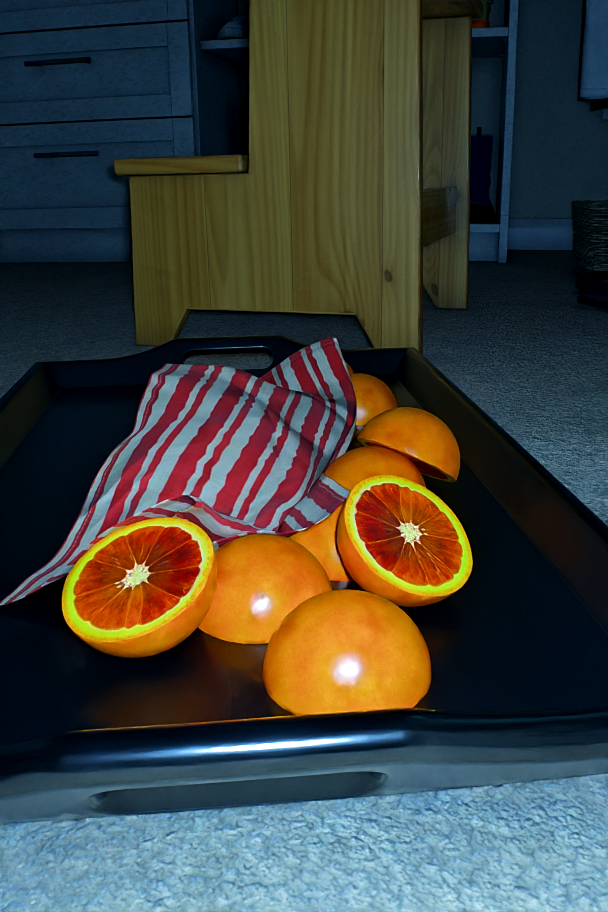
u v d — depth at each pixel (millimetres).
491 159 2208
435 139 1231
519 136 2176
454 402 667
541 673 340
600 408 758
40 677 343
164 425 498
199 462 474
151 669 348
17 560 449
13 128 2000
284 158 934
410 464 511
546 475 493
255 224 970
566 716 274
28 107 1976
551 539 447
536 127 2161
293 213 951
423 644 335
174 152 1955
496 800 288
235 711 320
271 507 457
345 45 873
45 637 373
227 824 280
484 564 435
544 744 267
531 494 490
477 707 319
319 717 253
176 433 489
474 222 1991
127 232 2104
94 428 682
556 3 2056
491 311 1281
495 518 492
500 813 282
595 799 287
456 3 1077
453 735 256
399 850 268
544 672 340
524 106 2150
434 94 1212
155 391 528
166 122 1928
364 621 322
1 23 1922
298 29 884
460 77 1192
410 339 953
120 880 258
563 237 2227
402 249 924
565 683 332
